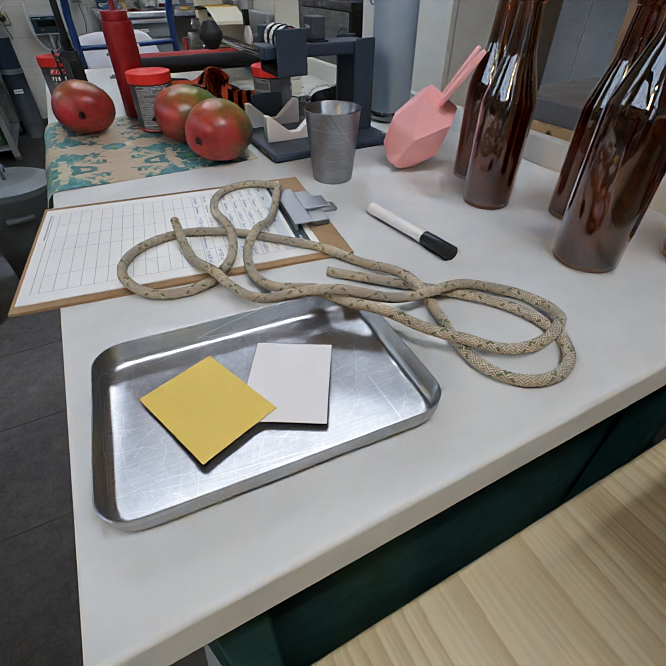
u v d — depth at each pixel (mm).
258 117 779
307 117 567
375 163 681
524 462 307
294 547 231
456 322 377
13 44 3483
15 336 1732
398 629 245
